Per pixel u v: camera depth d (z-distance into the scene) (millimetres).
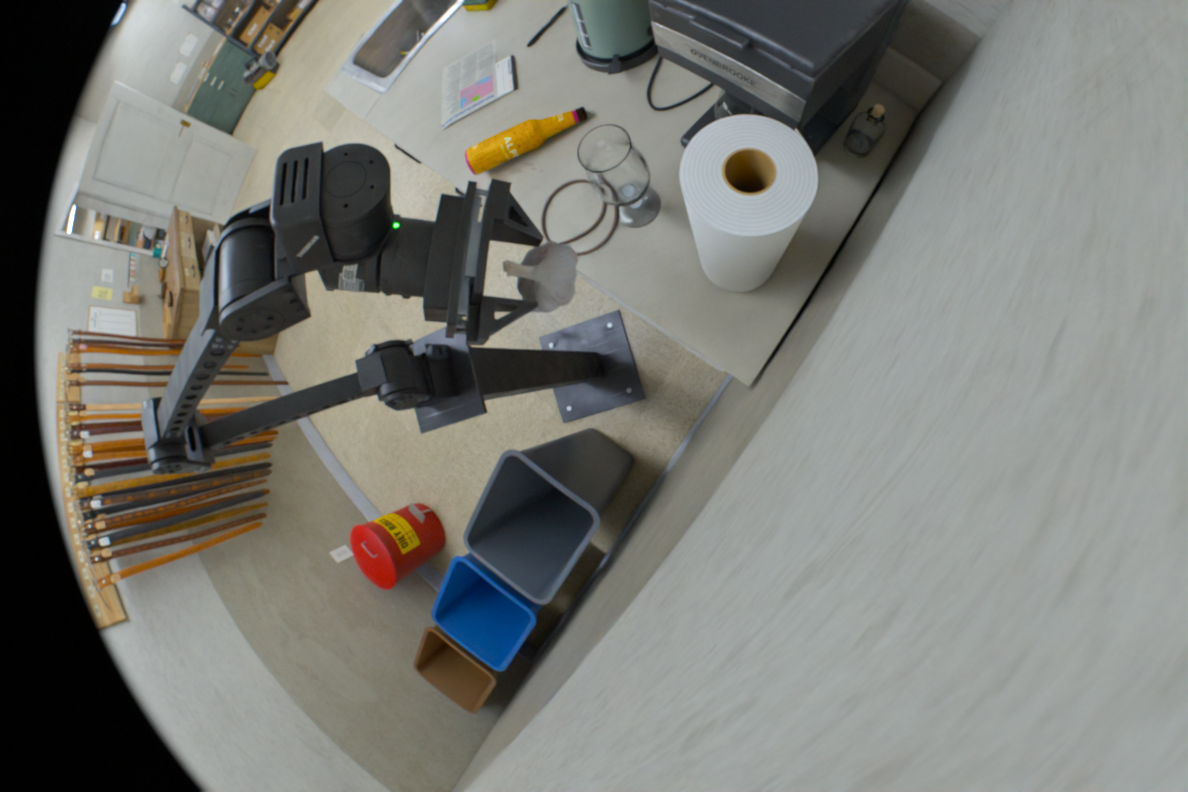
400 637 958
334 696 484
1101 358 54
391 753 459
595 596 788
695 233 388
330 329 1497
